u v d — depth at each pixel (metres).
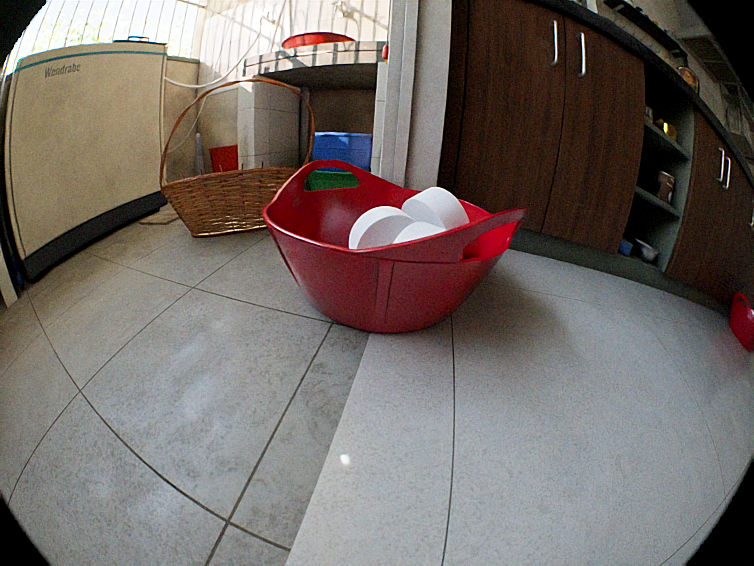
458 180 0.650
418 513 0.167
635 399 0.237
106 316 0.328
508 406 0.268
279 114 1.005
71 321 0.288
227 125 1.372
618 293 0.545
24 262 0.290
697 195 0.355
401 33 0.441
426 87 0.502
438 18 0.399
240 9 0.925
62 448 0.107
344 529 0.153
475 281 0.320
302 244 0.279
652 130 0.384
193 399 0.244
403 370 0.321
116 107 0.513
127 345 0.287
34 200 0.292
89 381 0.208
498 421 0.251
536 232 0.689
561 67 0.407
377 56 0.678
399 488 0.190
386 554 0.133
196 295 0.422
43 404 0.130
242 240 0.655
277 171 0.607
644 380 0.264
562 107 0.467
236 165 1.252
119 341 0.288
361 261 0.262
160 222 0.769
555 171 0.561
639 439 0.176
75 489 0.079
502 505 0.164
